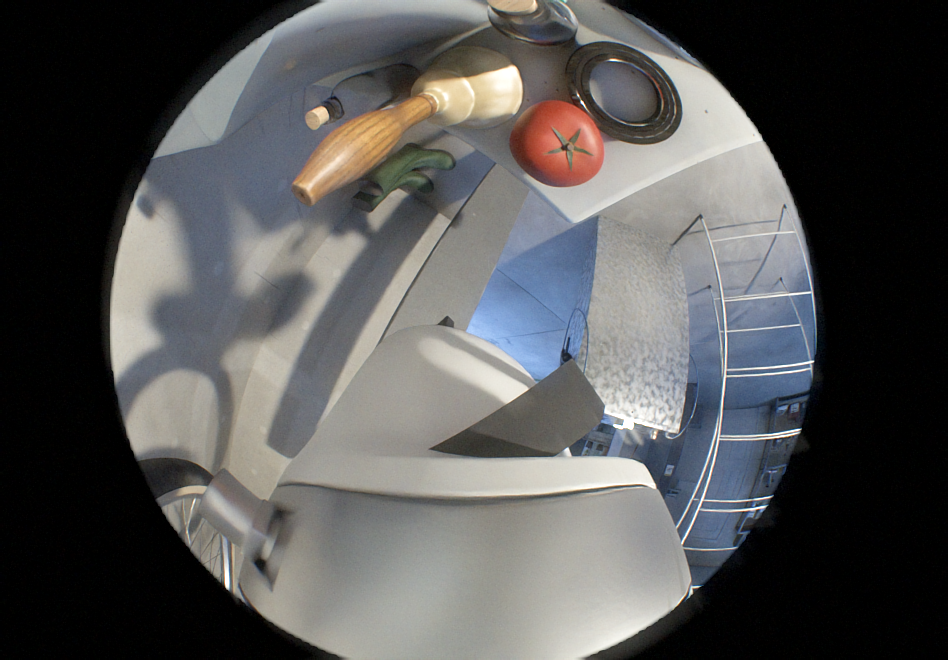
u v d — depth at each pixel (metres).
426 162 0.856
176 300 0.182
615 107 0.071
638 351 0.556
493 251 0.410
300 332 0.884
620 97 0.061
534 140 0.093
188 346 0.260
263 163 0.281
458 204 1.150
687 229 0.553
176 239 0.126
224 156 0.146
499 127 0.131
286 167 0.377
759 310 0.403
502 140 0.142
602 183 0.136
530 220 1.048
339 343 0.964
